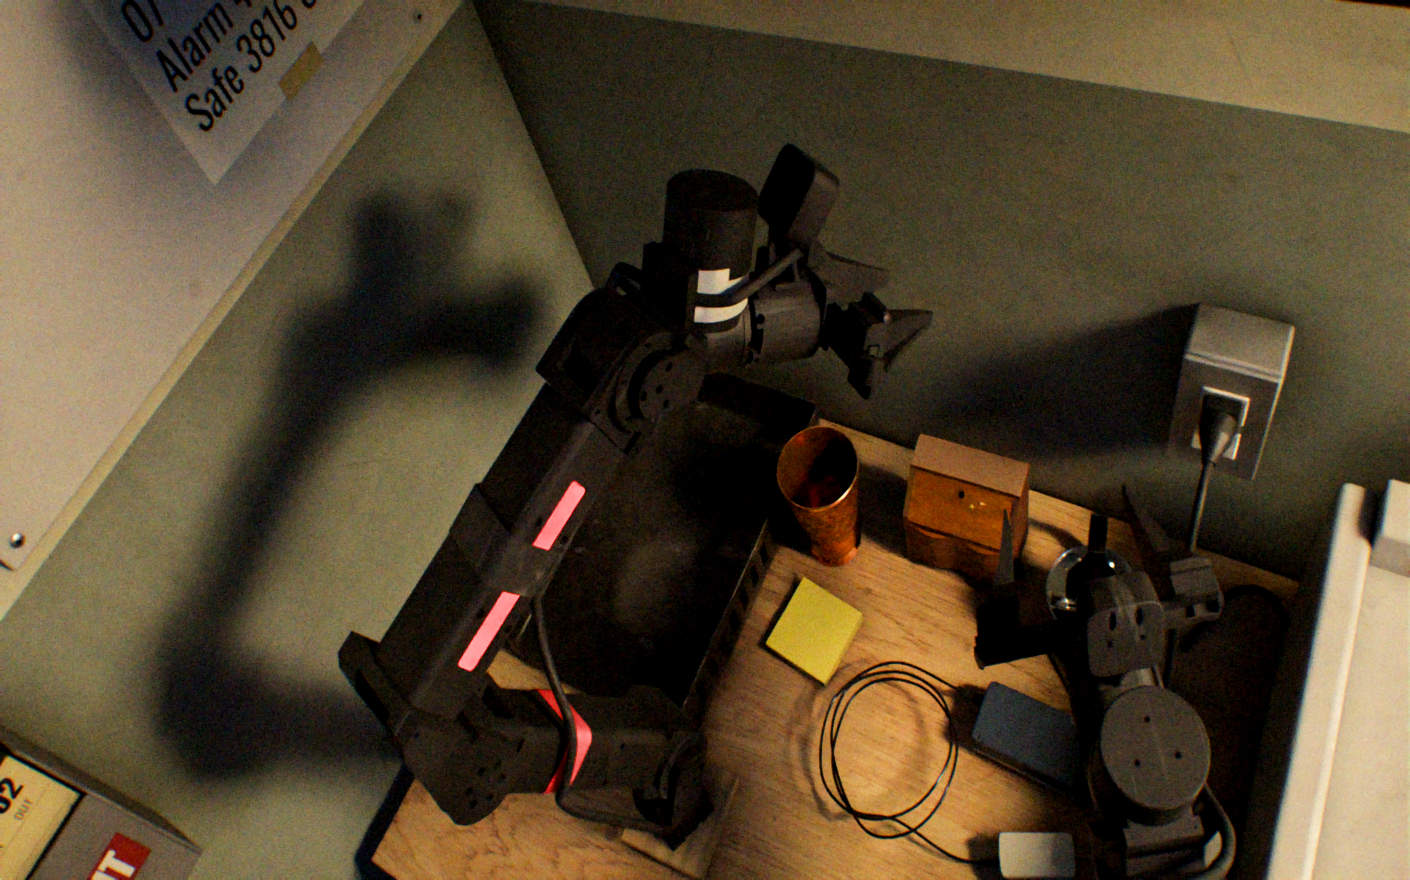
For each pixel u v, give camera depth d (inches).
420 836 41.04
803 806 37.58
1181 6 23.97
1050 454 39.46
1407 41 21.82
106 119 26.54
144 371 29.05
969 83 28.85
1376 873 25.68
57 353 26.76
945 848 35.49
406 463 40.20
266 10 29.88
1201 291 29.83
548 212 44.50
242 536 34.03
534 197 43.45
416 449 40.52
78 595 29.34
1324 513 33.79
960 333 37.05
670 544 44.75
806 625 40.80
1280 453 32.88
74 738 30.18
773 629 41.10
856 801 37.15
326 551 37.50
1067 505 40.81
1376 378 28.71
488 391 43.62
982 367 37.80
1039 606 39.01
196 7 27.98
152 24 27.01
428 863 40.35
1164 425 34.85
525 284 44.21
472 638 24.09
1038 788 35.66
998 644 27.43
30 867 27.56
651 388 24.47
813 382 44.66
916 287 36.49
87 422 27.89
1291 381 30.46
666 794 34.54
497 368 43.81
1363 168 24.44
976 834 35.45
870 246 36.18
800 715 39.39
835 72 31.17
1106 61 26.07
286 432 34.71
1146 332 32.18
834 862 36.26
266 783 37.34
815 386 44.81
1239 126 25.40
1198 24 24.07
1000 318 35.33
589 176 42.14
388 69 34.38
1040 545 40.26
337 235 34.77
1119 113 26.98
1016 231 32.01
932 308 36.86
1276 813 26.25
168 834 30.92
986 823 35.54
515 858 39.51
